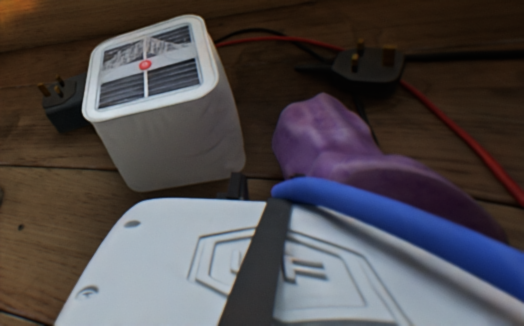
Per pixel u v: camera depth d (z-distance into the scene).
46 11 0.641
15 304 0.345
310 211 0.113
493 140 0.298
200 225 0.111
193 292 0.080
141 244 0.105
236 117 0.342
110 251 0.104
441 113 0.316
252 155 0.358
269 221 0.102
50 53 0.676
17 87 0.639
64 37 0.673
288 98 0.389
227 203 0.125
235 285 0.070
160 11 0.567
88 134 0.472
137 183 0.364
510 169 0.284
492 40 0.357
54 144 0.485
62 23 0.649
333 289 0.079
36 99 0.581
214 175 0.343
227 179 0.350
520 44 0.347
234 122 0.335
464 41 0.363
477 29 0.369
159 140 0.314
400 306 0.075
